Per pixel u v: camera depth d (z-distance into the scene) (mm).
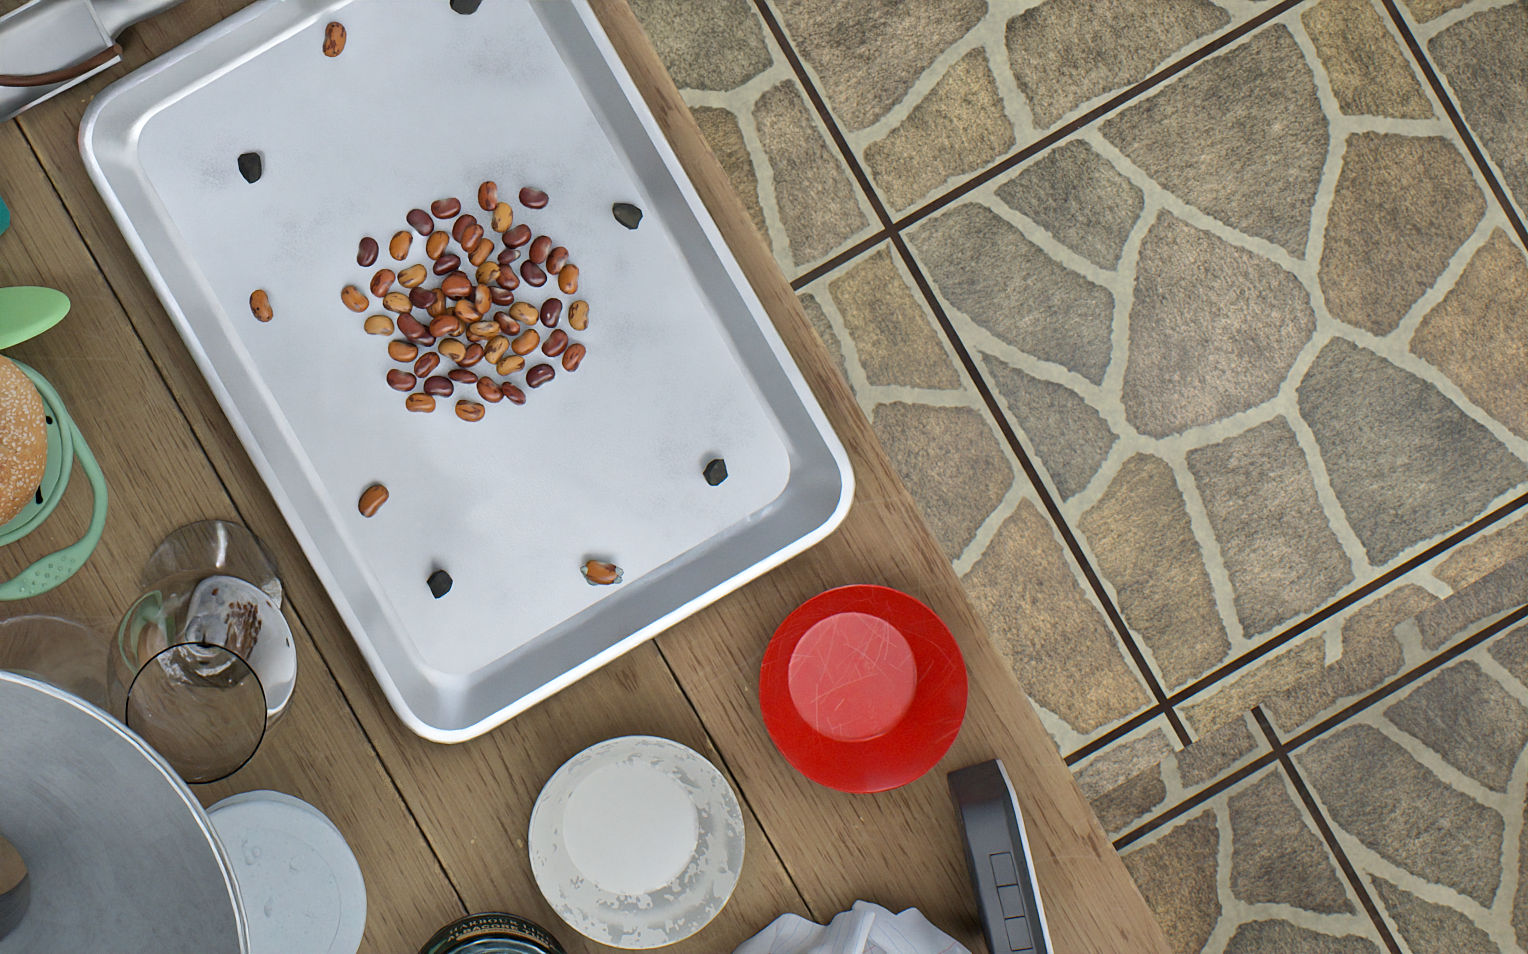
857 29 2092
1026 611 2082
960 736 1235
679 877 1231
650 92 1241
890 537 1237
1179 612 2082
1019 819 1171
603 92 1231
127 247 1240
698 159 1241
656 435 1237
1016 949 1165
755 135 2090
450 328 1226
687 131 1241
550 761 1235
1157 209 2088
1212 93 2090
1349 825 2078
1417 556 2083
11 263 1240
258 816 1146
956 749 1235
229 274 1239
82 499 1238
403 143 1240
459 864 1234
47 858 969
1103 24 2091
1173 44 2091
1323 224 2088
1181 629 2082
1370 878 2078
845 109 2090
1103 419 2085
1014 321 2087
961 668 1210
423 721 1211
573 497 1236
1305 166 2089
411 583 1236
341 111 1240
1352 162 2089
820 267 2088
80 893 958
